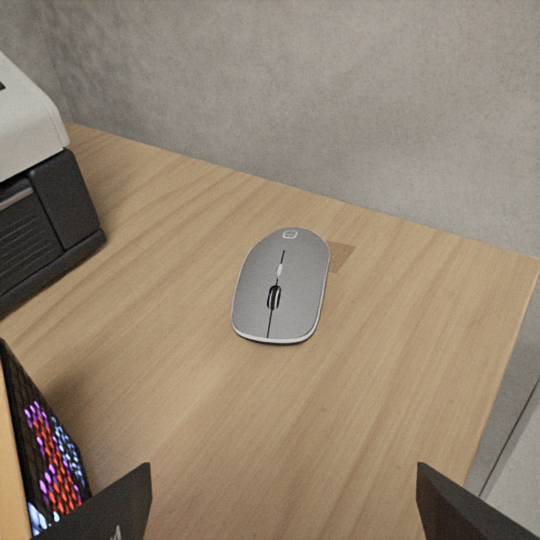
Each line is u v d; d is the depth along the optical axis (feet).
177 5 1.877
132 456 0.827
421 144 1.653
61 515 0.538
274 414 0.867
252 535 0.720
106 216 1.373
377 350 0.955
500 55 1.359
